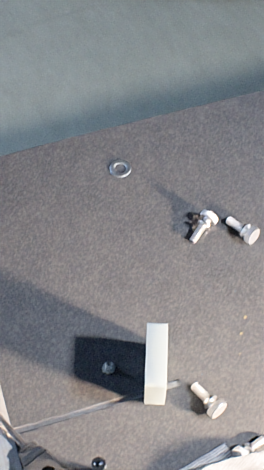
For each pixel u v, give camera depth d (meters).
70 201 0.756
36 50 2.142
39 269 0.713
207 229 0.735
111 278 0.708
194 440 0.622
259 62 2.116
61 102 2.028
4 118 1.998
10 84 2.067
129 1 2.261
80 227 0.739
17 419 0.631
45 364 0.660
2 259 0.719
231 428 0.627
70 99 2.034
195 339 0.674
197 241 0.731
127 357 0.664
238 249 0.726
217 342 0.672
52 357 0.664
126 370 0.657
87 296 0.698
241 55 2.131
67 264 0.716
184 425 0.629
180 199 0.758
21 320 0.684
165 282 0.706
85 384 0.650
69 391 0.646
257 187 0.766
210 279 0.707
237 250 0.725
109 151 0.791
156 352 0.604
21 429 0.629
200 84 2.066
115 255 0.722
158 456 0.614
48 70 2.096
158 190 0.764
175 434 0.625
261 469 0.595
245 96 0.835
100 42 2.158
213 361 0.662
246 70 2.097
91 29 2.190
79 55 2.129
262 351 0.667
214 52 2.136
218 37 2.172
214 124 0.812
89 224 0.741
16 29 2.193
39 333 0.677
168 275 0.710
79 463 0.610
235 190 0.764
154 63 2.110
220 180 0.771
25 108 2.017
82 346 0.670
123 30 2.187
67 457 0.613
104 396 0.644
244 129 0.808
